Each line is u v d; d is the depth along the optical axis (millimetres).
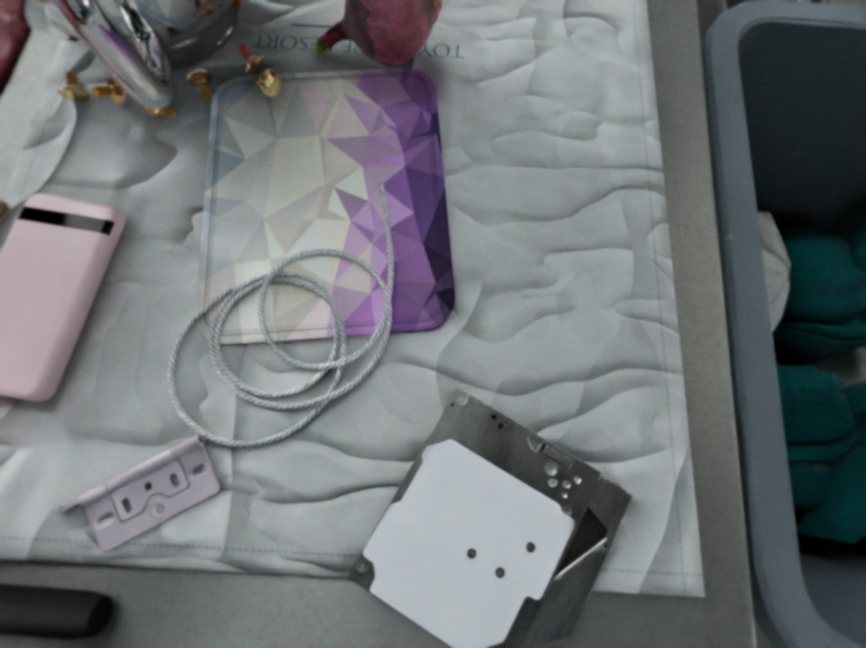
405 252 344
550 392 319
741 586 287
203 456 299
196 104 383
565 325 333
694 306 340
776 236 682
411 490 286
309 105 381
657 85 397
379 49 354
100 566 286
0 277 319
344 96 384
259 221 350
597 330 332
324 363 322
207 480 296
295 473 301
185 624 277
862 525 575
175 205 356
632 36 409
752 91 581
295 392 313
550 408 316
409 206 355
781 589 340
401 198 357
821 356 788
